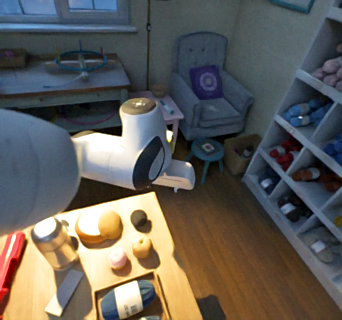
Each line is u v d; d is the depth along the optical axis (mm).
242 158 2068
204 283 1409
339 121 1291
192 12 2070
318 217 1376
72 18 1840
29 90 1460
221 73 2376
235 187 2014
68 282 654
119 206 866
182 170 557
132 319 608
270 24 1879
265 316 1309
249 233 1692
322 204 1436
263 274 1482
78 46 1941
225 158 2190
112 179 402
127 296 581
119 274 690
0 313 595
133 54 2149
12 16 1720
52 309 592
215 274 1455
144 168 385
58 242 572
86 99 1649
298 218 1636
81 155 401
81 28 1812
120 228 782
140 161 381
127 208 863
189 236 1631
